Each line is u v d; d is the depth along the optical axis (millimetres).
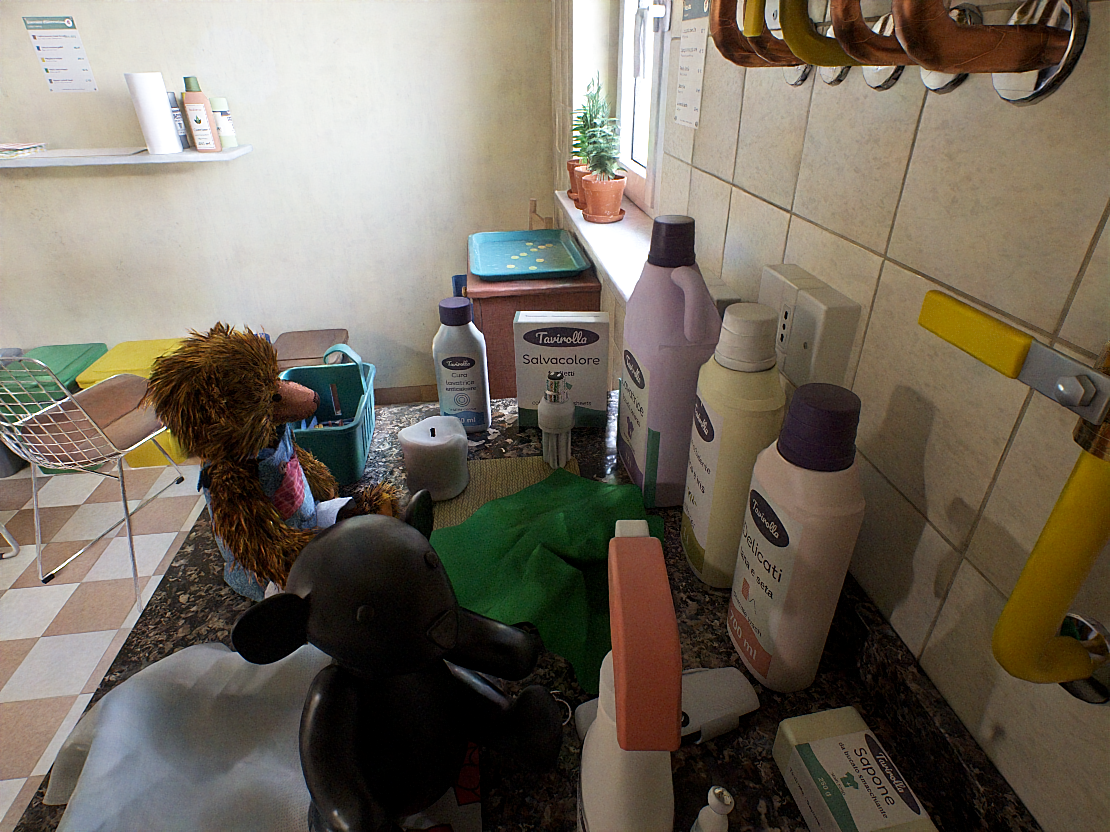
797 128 553
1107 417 231
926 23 292
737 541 538
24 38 1951
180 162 2176
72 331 2420
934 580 419
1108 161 283
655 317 595
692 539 574
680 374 588
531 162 2318
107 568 1872
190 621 546
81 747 403
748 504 461
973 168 360
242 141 2167
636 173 1589
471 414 798
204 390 458
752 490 450
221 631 536
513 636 394
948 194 381
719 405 489
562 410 687
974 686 389
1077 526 256
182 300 2412
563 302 1555
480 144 2266
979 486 374
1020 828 345
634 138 1741
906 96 411
